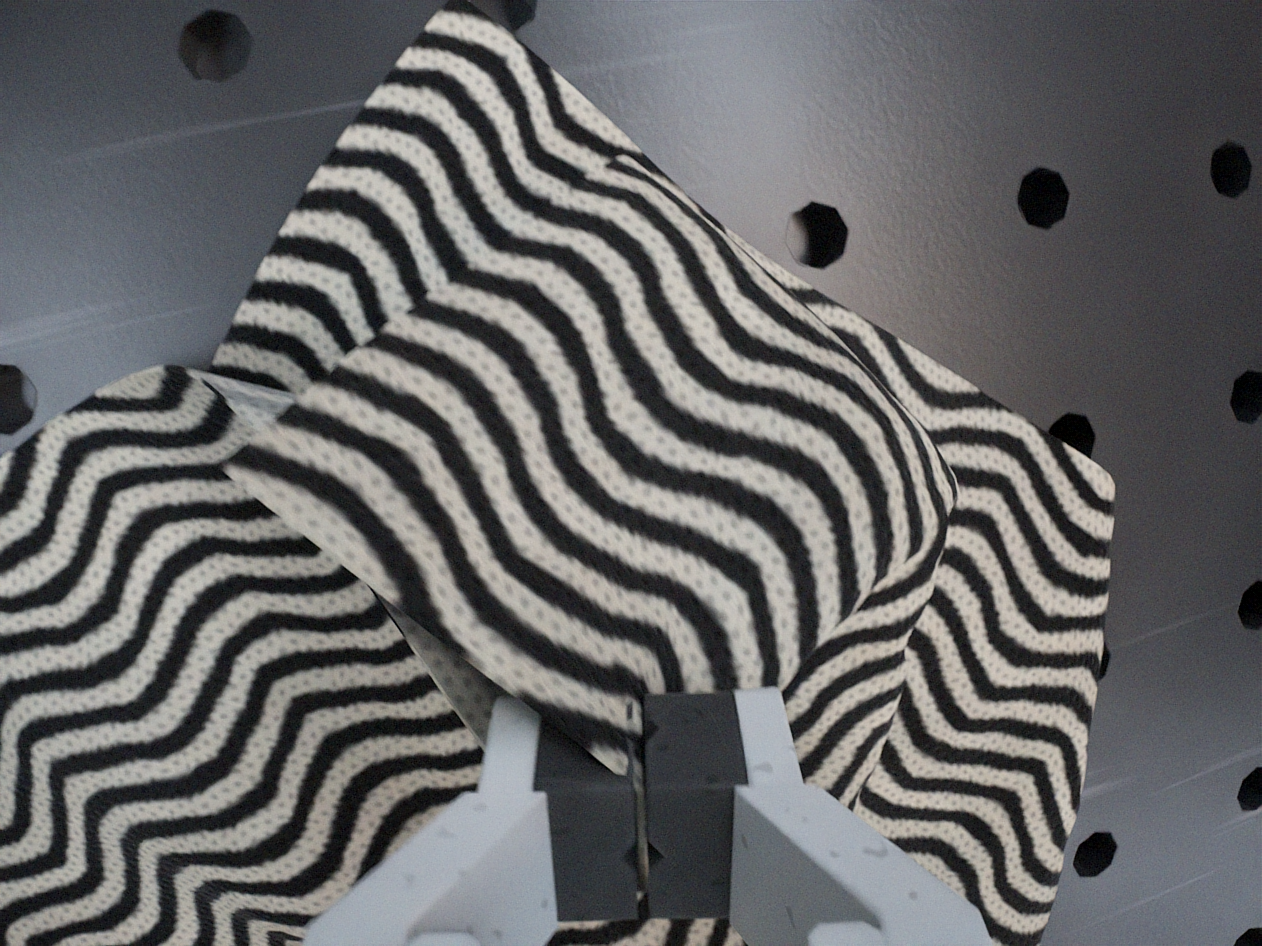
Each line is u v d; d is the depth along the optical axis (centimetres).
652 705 9.7
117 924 17.1
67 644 15.7
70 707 15.6
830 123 17.4
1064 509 18.3
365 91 15.9
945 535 16.3
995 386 18.9
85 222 15.3
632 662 10.3
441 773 17.3
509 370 11.8
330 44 15.6
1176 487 20.1
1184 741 21.3
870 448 13.2
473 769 17.5
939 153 17.9
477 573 9.6
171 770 15.8
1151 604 20.5
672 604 11.3
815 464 12.7
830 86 17.3
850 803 18.4
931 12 17.5
